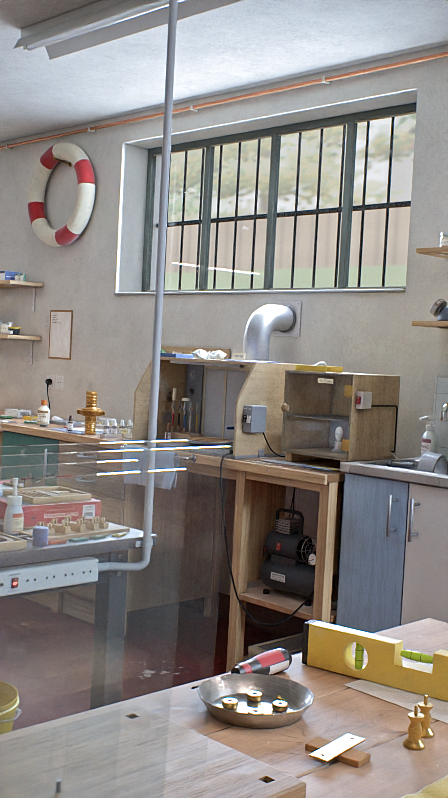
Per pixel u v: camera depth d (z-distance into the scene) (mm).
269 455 3730
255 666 1141
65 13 3510
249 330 4032
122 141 5007
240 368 3979
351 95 3957
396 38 3598
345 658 1189
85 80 4384
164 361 4101
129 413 4956
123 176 5024
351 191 4192
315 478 3278
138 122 4916
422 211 3713
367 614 3229
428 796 860
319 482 3265
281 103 4228
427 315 3695
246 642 4097
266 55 3882
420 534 3083
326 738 986
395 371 3798
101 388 5122
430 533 3057
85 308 5224
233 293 4411
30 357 5581
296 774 897
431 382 3681
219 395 4070
